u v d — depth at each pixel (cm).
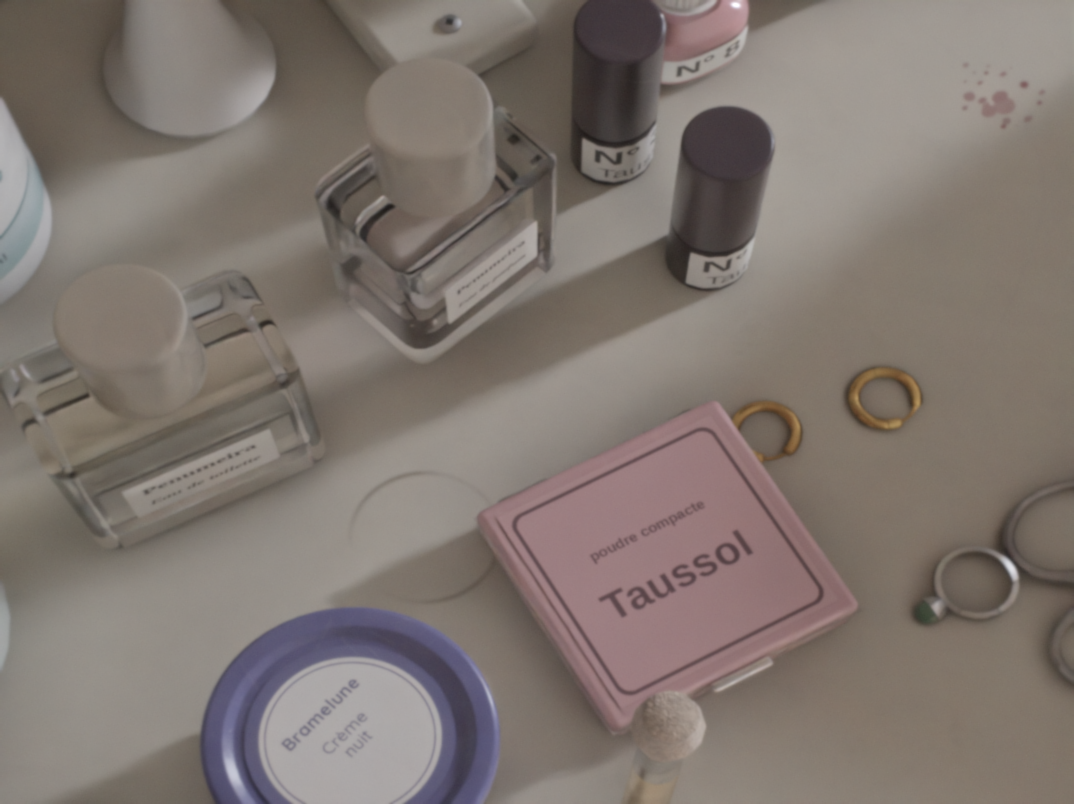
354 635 53.8
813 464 60.1
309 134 63.2
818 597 57.2
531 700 58.0
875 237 62.2
